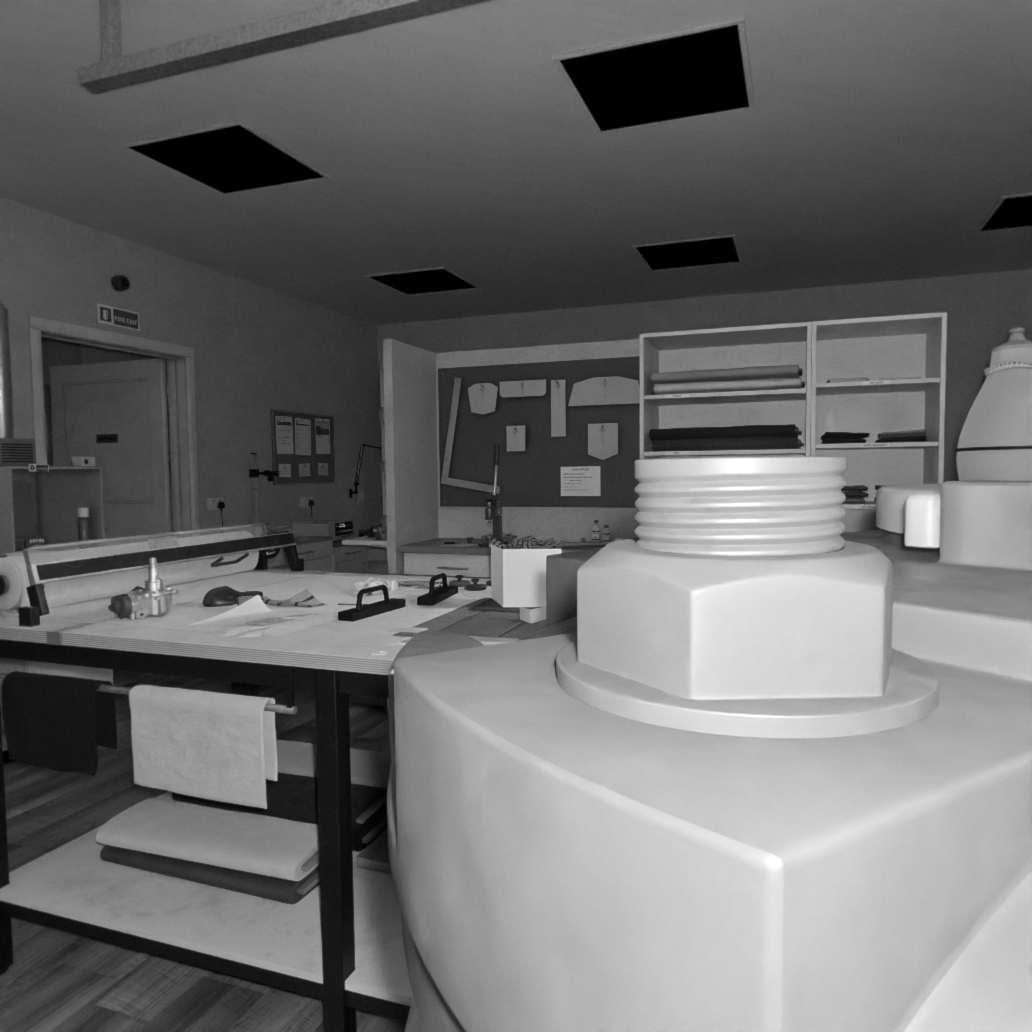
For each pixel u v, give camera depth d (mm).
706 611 272
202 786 1624
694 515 298
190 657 1674
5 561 1931
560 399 4072
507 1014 261
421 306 6583
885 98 2957
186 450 5118
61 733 1739
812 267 5432
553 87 2847
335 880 1566
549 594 824
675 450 3542
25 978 1945
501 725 274
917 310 5800
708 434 3463
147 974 1956
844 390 3423
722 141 3330
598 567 317
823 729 258
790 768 232
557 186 3838
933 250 5036
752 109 3037
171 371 5108
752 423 3761
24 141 3262
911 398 3517
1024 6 2374
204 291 5244
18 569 1923
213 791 1614
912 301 5808
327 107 2985
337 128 3168
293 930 1756
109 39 2263
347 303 6438
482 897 273
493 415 4226
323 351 6559
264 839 1954
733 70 2717
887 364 3542
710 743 254
